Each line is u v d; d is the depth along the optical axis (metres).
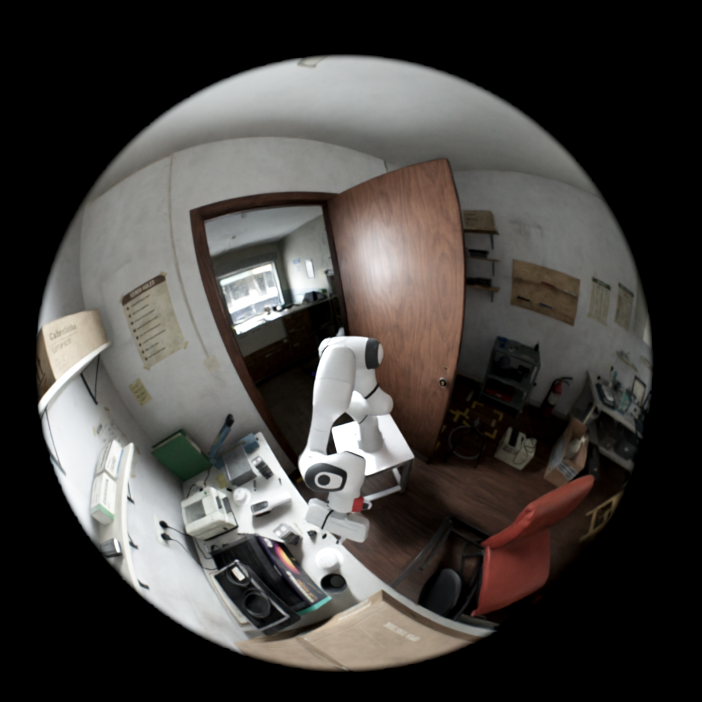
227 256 3.871
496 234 1.122
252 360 2.653
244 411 1.084
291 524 0.579
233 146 0.382
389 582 0.580
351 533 0.380
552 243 0.653
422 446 1.331
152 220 0.352
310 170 0.757
